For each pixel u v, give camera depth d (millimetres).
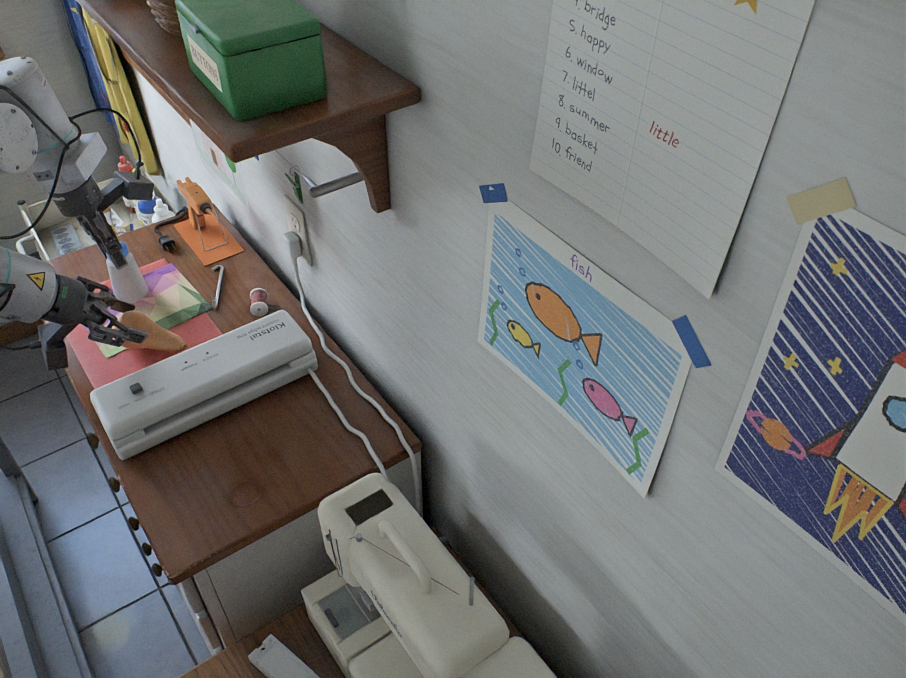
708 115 533
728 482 675
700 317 622
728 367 619
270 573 1183
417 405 1222
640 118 585
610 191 647
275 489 1141
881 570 566
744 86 500
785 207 513
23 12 2127
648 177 604
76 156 1215
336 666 1112
